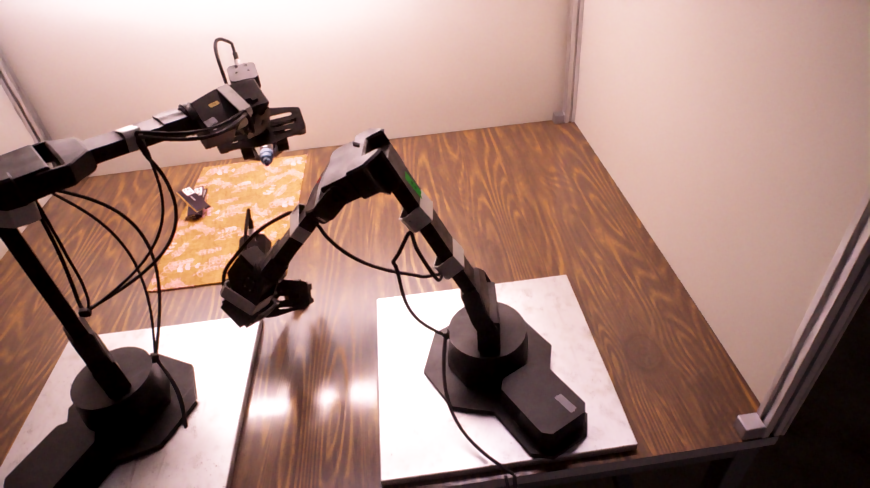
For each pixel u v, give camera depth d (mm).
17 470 753
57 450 775
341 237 1239
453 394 857
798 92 663
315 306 1071
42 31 1303
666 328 960
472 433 811
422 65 1465
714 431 799
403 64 1457
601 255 1124
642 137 1137
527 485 811
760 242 780
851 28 569
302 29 1372
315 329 1023
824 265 657
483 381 848
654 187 1111
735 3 763
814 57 628
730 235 856
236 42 1374
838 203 621
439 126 1583
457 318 883
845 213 613
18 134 1386
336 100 1500
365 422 858
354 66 1446
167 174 1532
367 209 1319
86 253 1267
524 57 1481
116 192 1477
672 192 1035
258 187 1430
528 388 801
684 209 996
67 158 644
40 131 1430
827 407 1810
